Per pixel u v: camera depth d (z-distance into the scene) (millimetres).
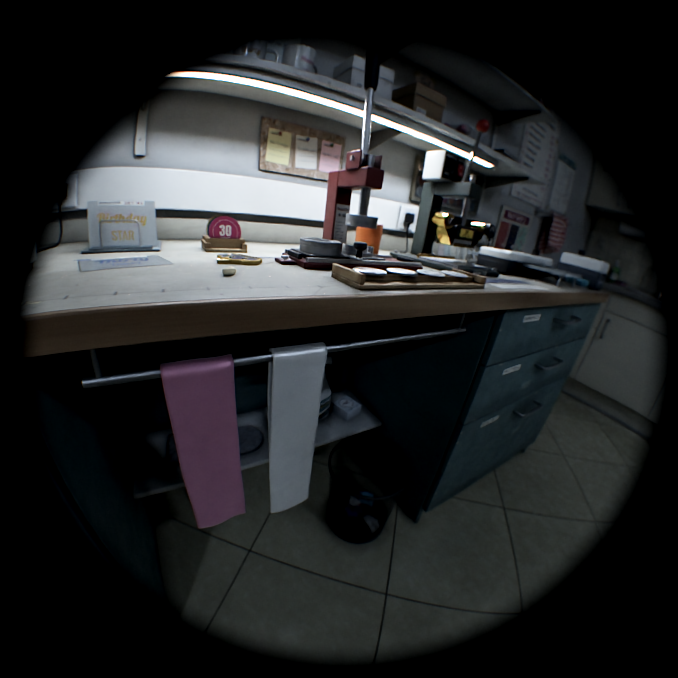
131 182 630
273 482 551
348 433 1037
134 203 530
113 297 272
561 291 767
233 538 882
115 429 654
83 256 458
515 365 814
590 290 970
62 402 364
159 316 268
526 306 653
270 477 542
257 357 421
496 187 1347
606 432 1655
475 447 928
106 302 257
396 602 758
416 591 791
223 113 689
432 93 759
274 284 391
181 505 957
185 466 426
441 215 734
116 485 558
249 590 742
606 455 1443
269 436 519
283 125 772
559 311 836
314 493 1094
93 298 263
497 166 1056
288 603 726
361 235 823
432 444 900
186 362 372
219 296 312
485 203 1353
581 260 1012
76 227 612
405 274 482
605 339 1786
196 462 433
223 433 440
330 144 863
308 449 560
